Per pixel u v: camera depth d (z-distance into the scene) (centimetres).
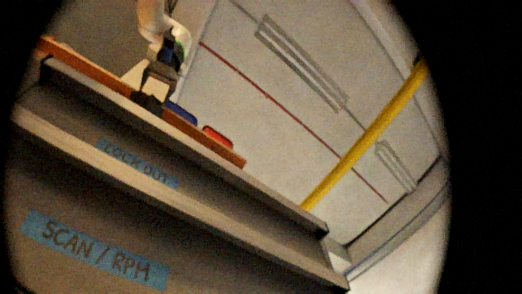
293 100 248.6
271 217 39.9
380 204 347.6
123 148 28.3
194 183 32.7
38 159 19.8
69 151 19.0
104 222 20.8
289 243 38.2
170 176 30.5
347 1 185.6
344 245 413.0
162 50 70.9
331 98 207.9
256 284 27.8
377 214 362.1
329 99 212.4
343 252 399.3
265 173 310.7
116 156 26.7
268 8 194.6
